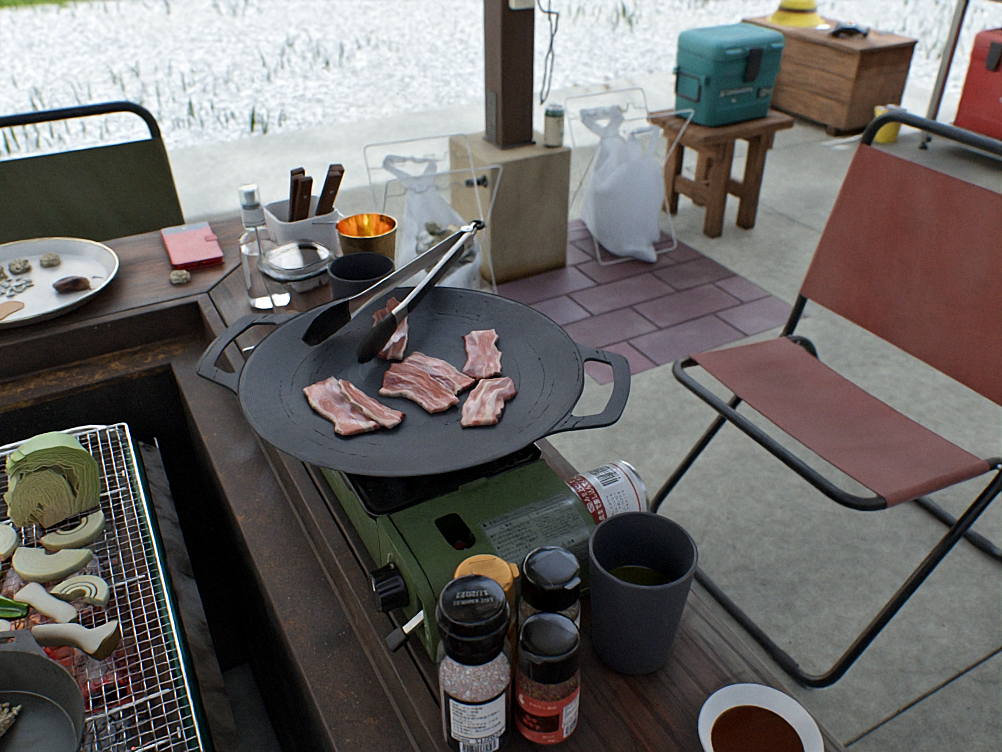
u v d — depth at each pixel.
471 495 0.786
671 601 0.662
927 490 1.366
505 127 2.679
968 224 1.488
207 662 0.835
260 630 1.118
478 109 4.503
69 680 0.736
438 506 0.774
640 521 0.720
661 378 2.388
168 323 1.260
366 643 0.803
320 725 0.781
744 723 0.669
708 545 1.849
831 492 1.329
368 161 3.844
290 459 0.957
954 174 3.712
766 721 0.671
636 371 2.419
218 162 3.832
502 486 0.797
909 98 4.677
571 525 0.761
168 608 0.848
